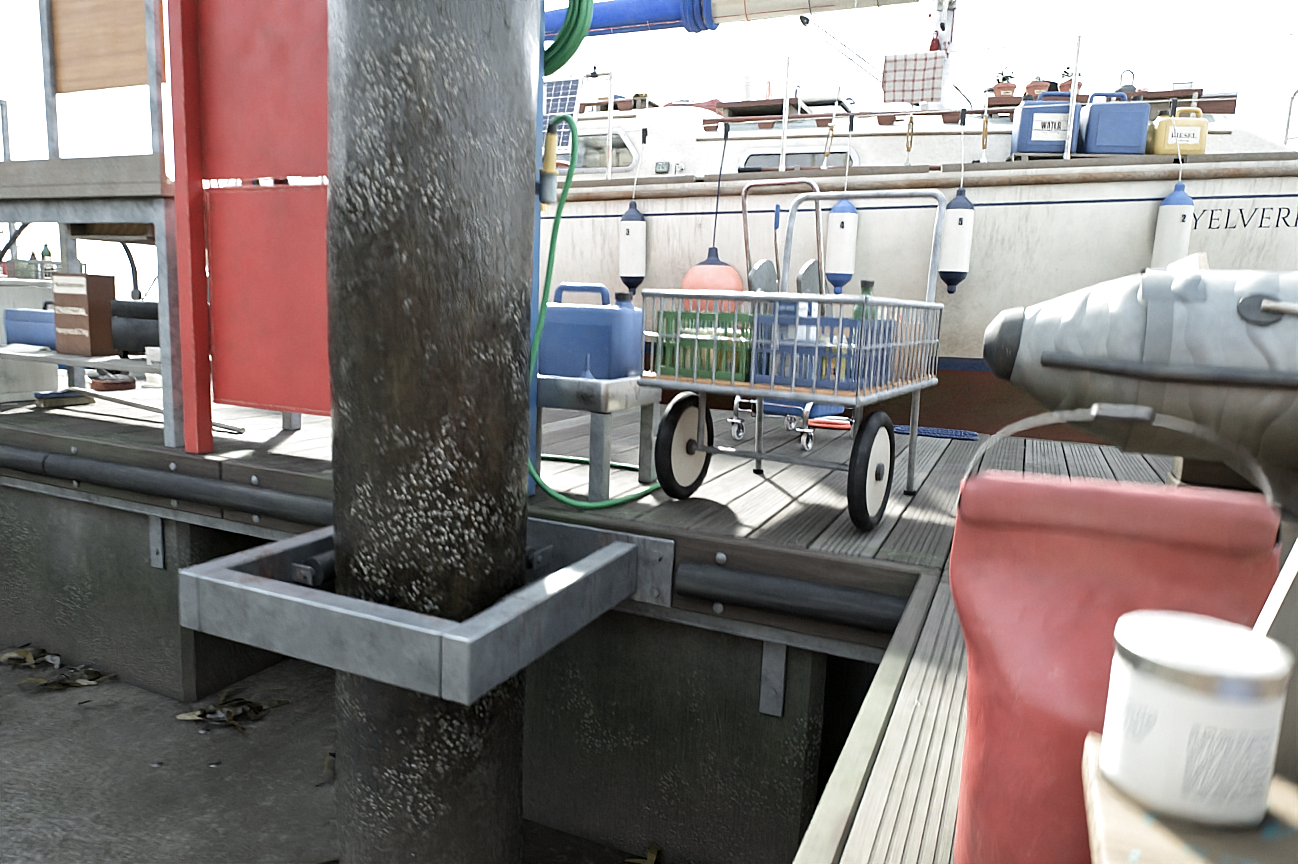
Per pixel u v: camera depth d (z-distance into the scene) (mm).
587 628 2298
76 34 2750
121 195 2724
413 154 1570
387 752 1744
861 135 4772
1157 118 4261
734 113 5416
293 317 2547
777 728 2102
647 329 5061
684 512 2210
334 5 1598
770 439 3506
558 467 2737
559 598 1703
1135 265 4281
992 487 752
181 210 2605
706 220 4655
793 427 3818
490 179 1630
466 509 1697
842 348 1915
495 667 1510
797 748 2087
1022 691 714
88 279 3076
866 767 1005
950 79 5316
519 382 1770
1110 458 3377
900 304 2049
